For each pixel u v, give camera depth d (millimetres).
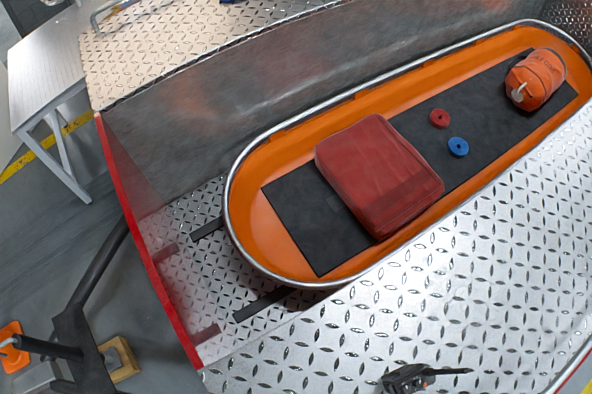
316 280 1260
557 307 644
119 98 897
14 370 1414
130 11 1079
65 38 1429
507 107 1584
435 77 1604
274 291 1263
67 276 1700
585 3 1487
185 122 1129
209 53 964
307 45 1154
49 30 1485
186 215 1400
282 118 1408
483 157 1461
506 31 1692
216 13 1036
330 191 1398
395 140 1396
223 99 1147
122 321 1611
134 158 1112
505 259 697
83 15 1505
